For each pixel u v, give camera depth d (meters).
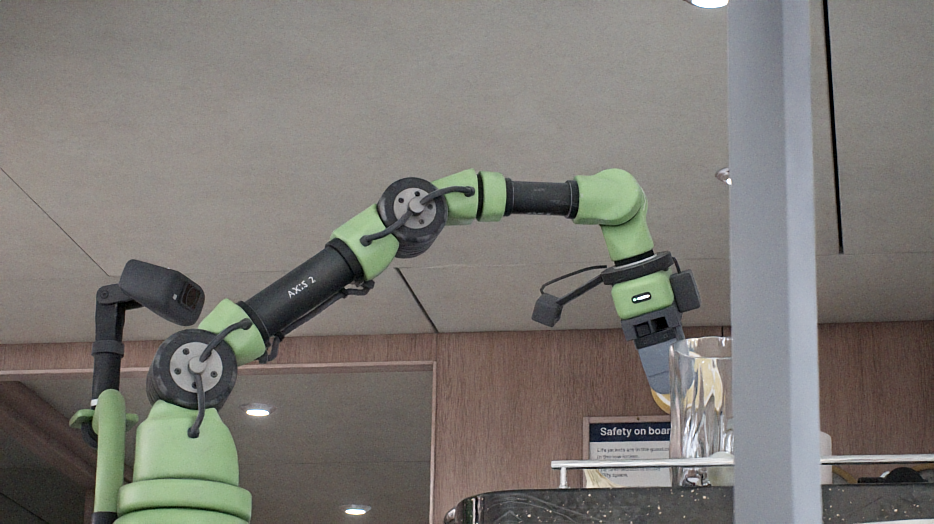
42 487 6.592
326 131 3.994
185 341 2.289
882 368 4.938
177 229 4.487
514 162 4.117
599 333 5.048
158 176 4.215
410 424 5.855
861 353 4.953
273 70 3.748
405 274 4.723
